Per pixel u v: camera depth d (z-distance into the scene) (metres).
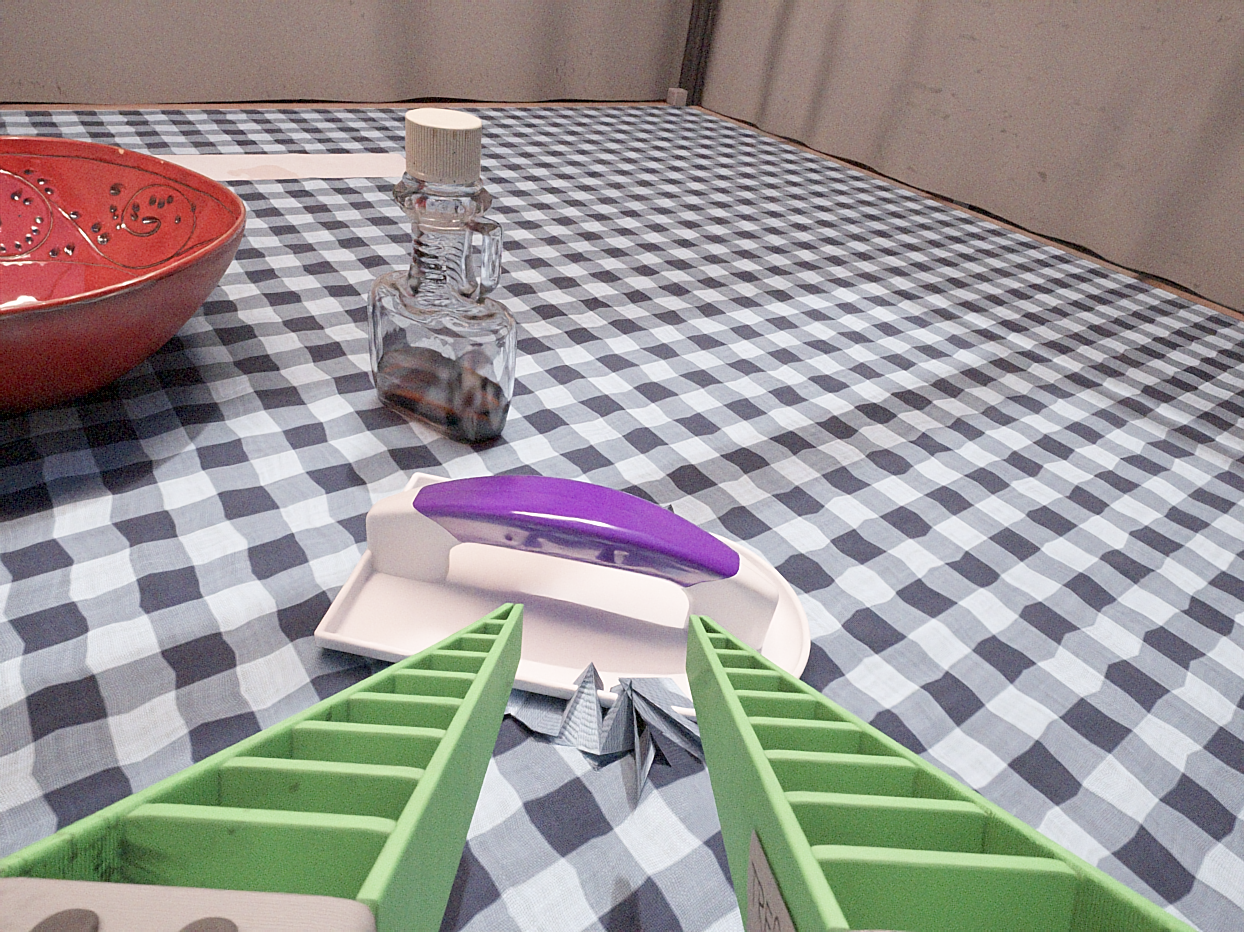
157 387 0.330
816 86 0.887
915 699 0.247
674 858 0.194
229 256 0.302
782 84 0.906
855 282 0.551
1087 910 0.074
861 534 0.313
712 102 0.997
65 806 0.184
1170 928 0.067
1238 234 0.611
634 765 0.212
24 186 0.357
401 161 0.637
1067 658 0.271
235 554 0.258
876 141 0.851
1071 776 0.231
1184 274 0.655
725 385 0.400
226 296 0.405
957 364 0.460
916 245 0.643
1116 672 0.269
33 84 0.632
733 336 0.450
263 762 0.087
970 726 0.241
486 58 0.847
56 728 0.200
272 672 0.222
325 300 0.417
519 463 0.321
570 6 0.880
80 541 0.253
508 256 0.502
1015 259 0.648
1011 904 0.075
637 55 0.956
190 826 0.074
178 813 0.075
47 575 0.240
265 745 0.093
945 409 0.411
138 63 0.660
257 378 0.346
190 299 0.289
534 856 0.190
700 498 0.318
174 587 0.243
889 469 0.356
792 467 0.346
